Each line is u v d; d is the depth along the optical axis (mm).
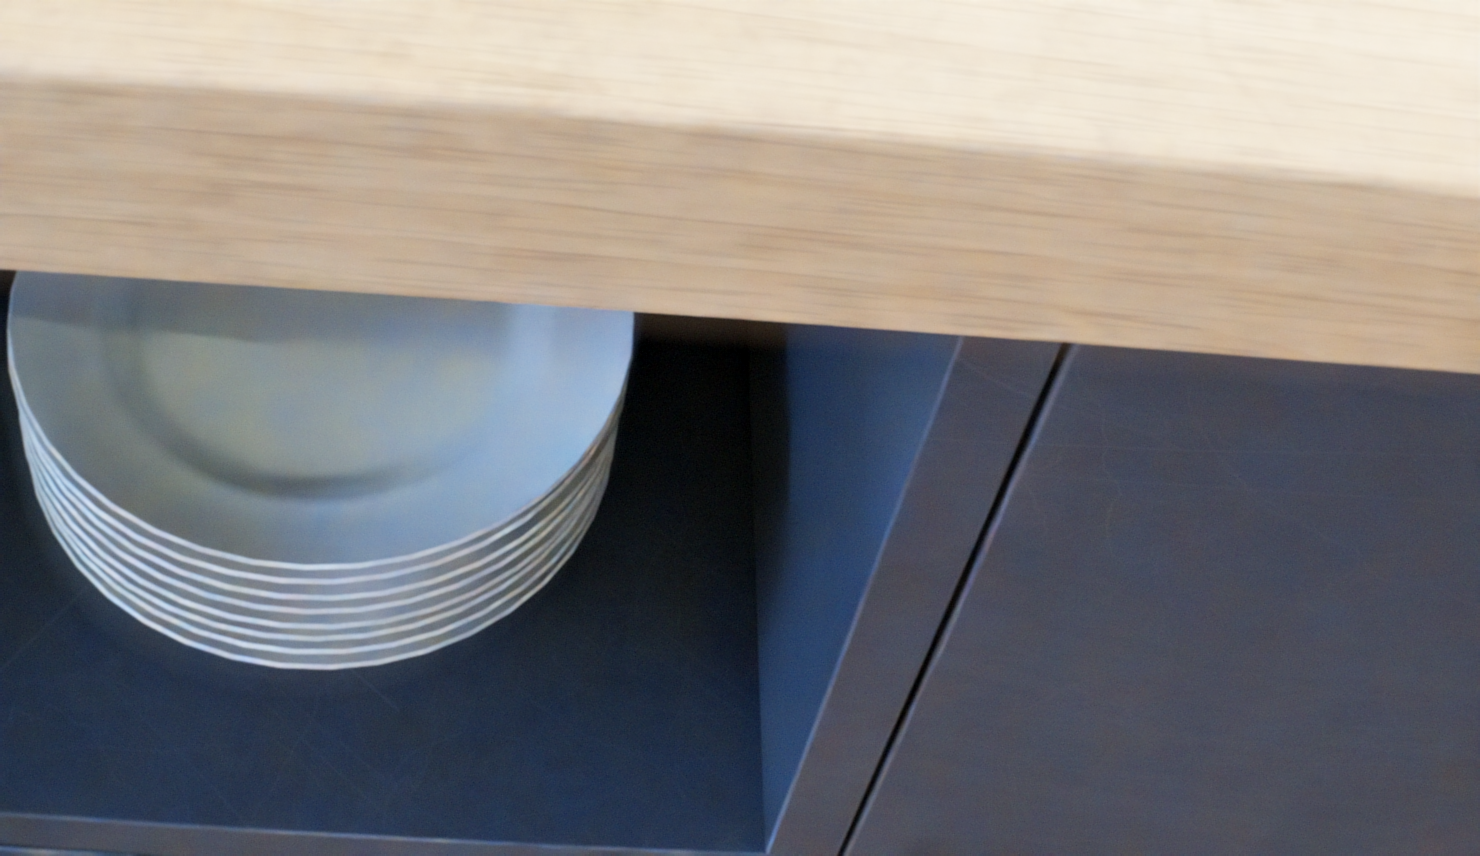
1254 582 457
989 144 315
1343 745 521
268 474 542
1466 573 457
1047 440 413
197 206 320
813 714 505
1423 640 480
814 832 551
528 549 561
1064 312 346
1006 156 316
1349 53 338
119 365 551
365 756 562
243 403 554
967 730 508
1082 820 550
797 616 537
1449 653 485
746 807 570
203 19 307
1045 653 479
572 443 549
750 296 341
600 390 560
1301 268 338
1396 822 559
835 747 513
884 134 313
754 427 633
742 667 594
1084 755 520
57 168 312
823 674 496
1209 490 428
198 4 309
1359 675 492
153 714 560
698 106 311
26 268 331
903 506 430
